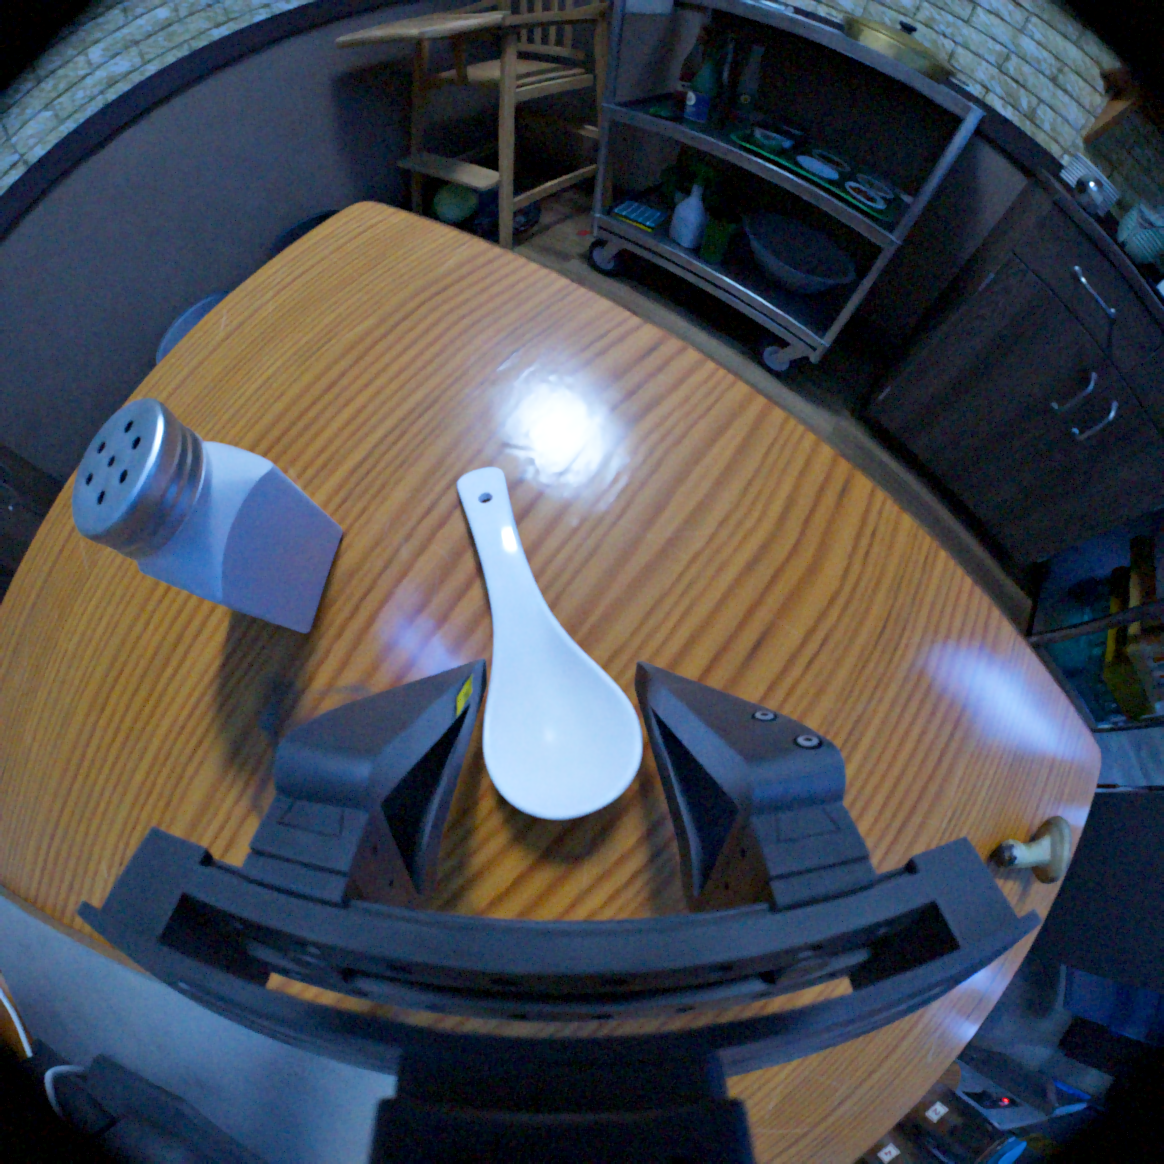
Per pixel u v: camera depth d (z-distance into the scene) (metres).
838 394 1.127
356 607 0.160
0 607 0.136
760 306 0.932
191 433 0.089
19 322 0.372
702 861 0.090
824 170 0.655
